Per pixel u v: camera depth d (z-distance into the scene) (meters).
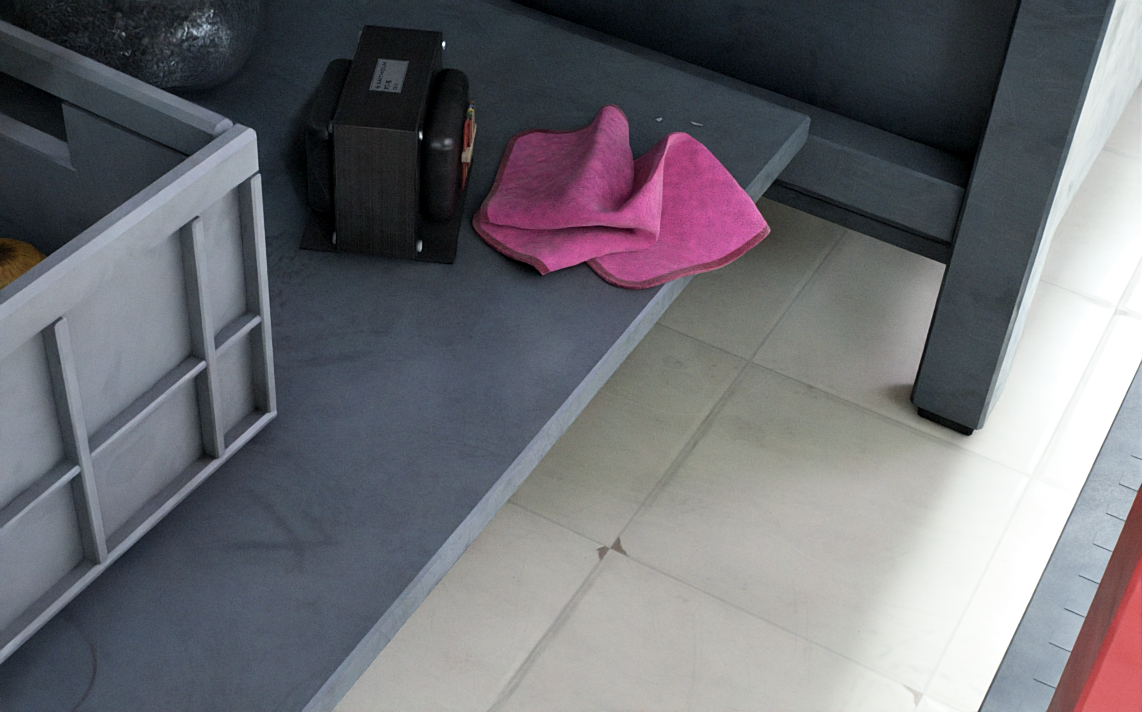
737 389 1.121
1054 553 1.021
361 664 0.700
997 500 1.058
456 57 1.038
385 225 0.872
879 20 1.013
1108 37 0.908
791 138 0.994
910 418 1.110
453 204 0.881
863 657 0.958
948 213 1.012
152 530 0.734
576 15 1.126
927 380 1.081
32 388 0.625
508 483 0.777
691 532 1.022
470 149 0.886
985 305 1.026
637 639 0.958
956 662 0.959
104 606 0.701
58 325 0.611
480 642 0.950
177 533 0.734
